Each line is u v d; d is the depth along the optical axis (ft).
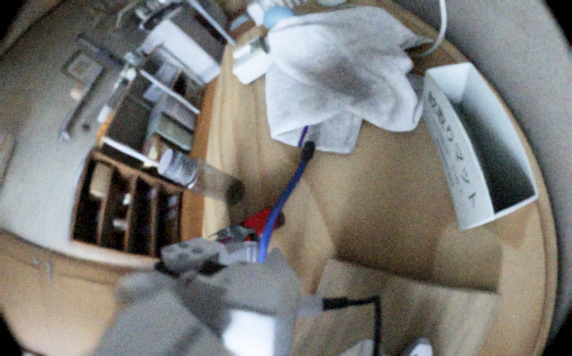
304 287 0.526
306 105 0.645
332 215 0.566
